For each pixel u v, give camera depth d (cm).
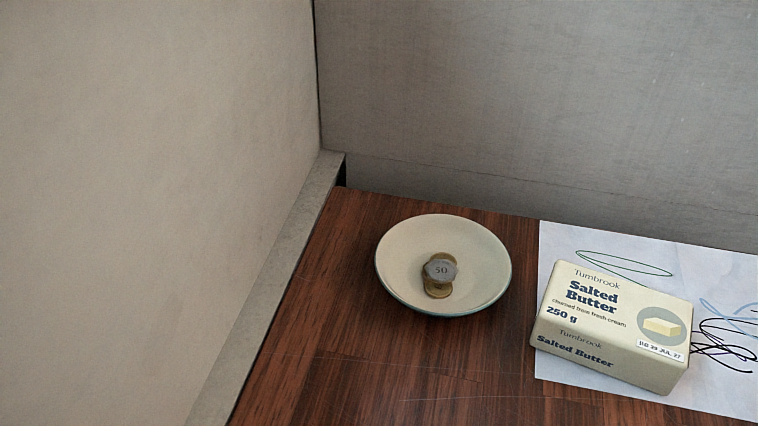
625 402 40.5
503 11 46.9
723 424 39.5
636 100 49.5
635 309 41.3
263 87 42.5
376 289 47.3
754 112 48.0
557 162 55.4
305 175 56.9
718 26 44.2
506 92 51.6
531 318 45.6
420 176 60.1
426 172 59.6
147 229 30.1
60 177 23.2
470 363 42.5
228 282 42.1
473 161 57.4
